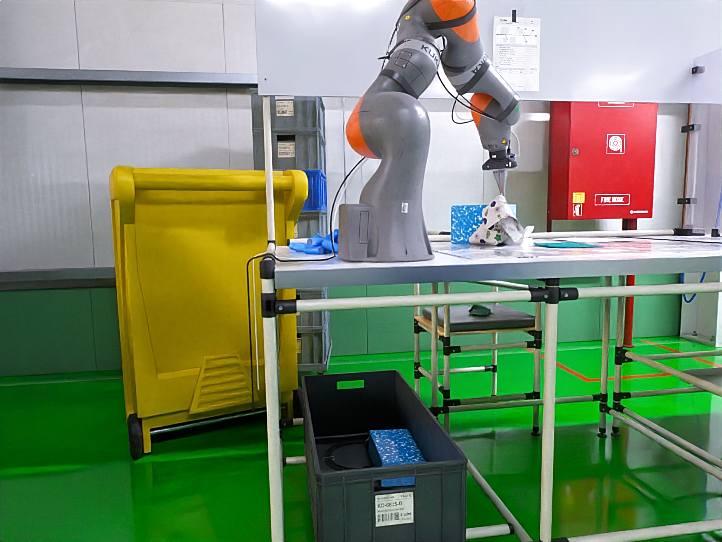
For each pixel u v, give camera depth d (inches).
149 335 87.11
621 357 94.01
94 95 139.18
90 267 143.60
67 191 140.78
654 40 87.66
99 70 133.00
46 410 113.92
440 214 158.50
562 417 105.01
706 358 144.70
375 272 45.80
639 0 86.43
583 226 166.67
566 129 145.30
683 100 89.79
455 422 103.45
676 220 171.86
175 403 90.36
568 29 85.01
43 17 135.13
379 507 51.17
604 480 80.19
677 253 55.38
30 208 139.77
